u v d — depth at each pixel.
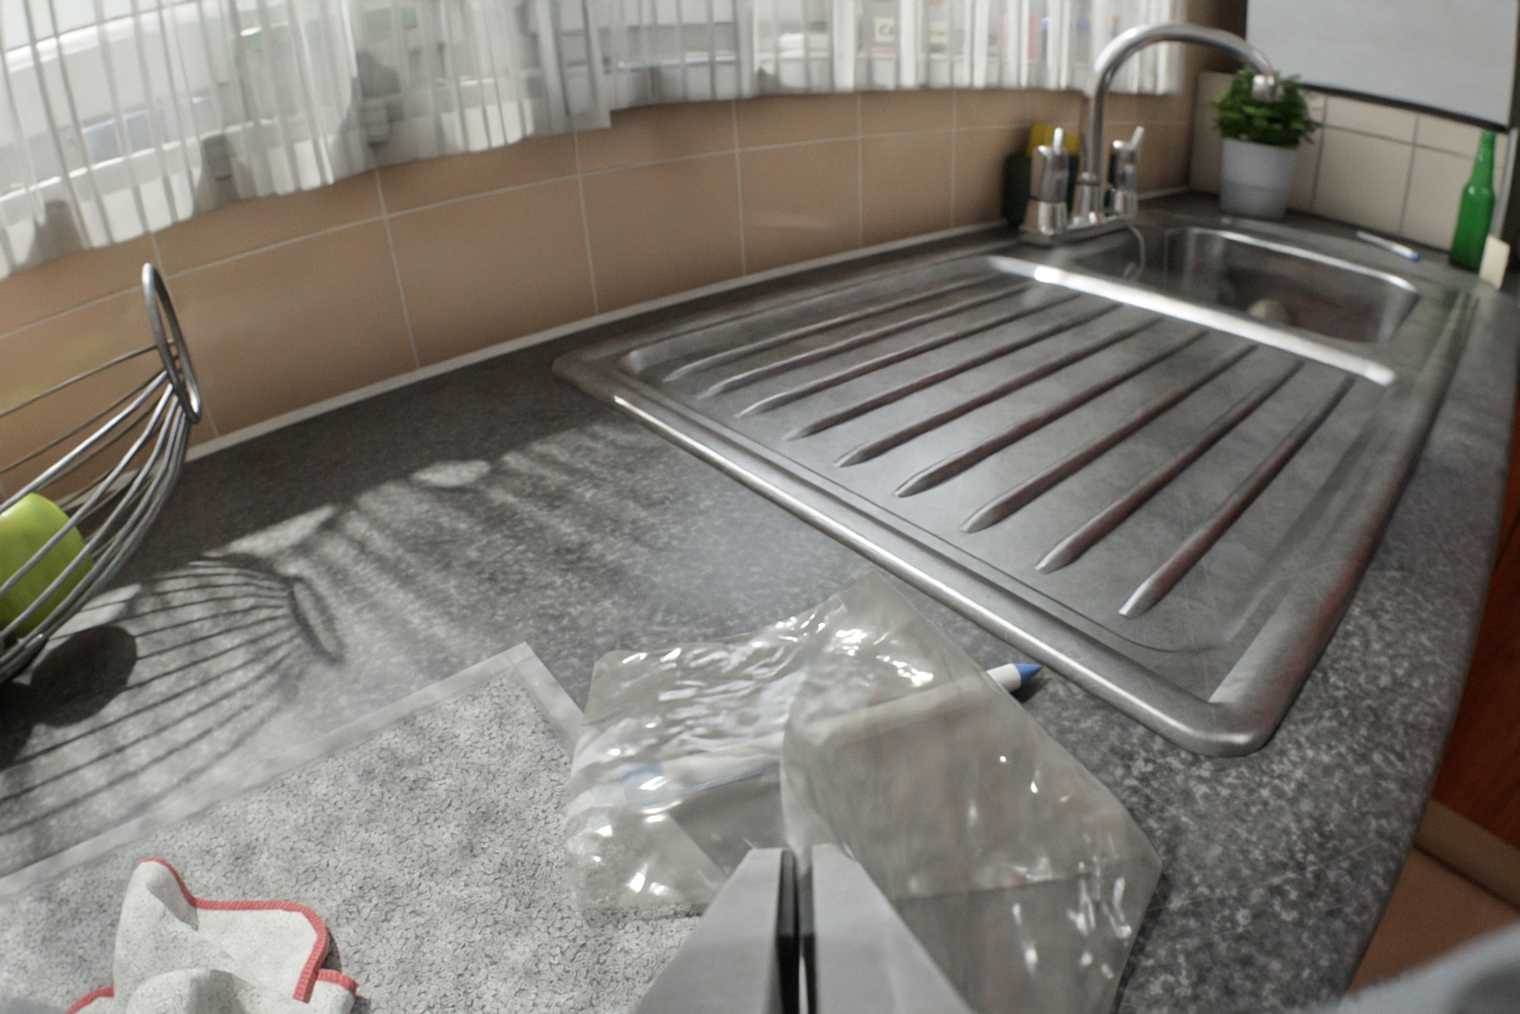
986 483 0.374
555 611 0.298
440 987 0.164
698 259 0.649
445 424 0.464
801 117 0.652
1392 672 0.223
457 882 0.191
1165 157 1.089
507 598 0.307
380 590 0.317
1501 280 0.727
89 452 0.414
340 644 0.287
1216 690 0.229
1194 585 0.291
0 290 0.345
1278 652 0.234
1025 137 0.852
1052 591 0.297
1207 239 0.867
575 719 0.243
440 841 0.203
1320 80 0.898
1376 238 0.848
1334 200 0.966
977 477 0.379
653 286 0.634
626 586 0.310
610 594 0.306
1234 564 0.300
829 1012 0.059
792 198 0.683
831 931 0.079
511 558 0.332
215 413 0.460
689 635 0.281
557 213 0.557
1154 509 0.342
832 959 0.071
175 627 0.300
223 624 0.301
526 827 0.207
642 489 0.376
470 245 0.527
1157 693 0.226
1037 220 0.760
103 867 0.187
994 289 0.663
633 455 0.408
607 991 0.163
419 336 0.531
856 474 0.390
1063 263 0.705
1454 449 0.355
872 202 0.744
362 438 0.457
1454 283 0.692
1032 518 0.344
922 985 0.062
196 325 0.432
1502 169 0.723
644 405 0.448
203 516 0.386
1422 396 0.406
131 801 0.216
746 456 0.385
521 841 0.202
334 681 0.268
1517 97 0.808
